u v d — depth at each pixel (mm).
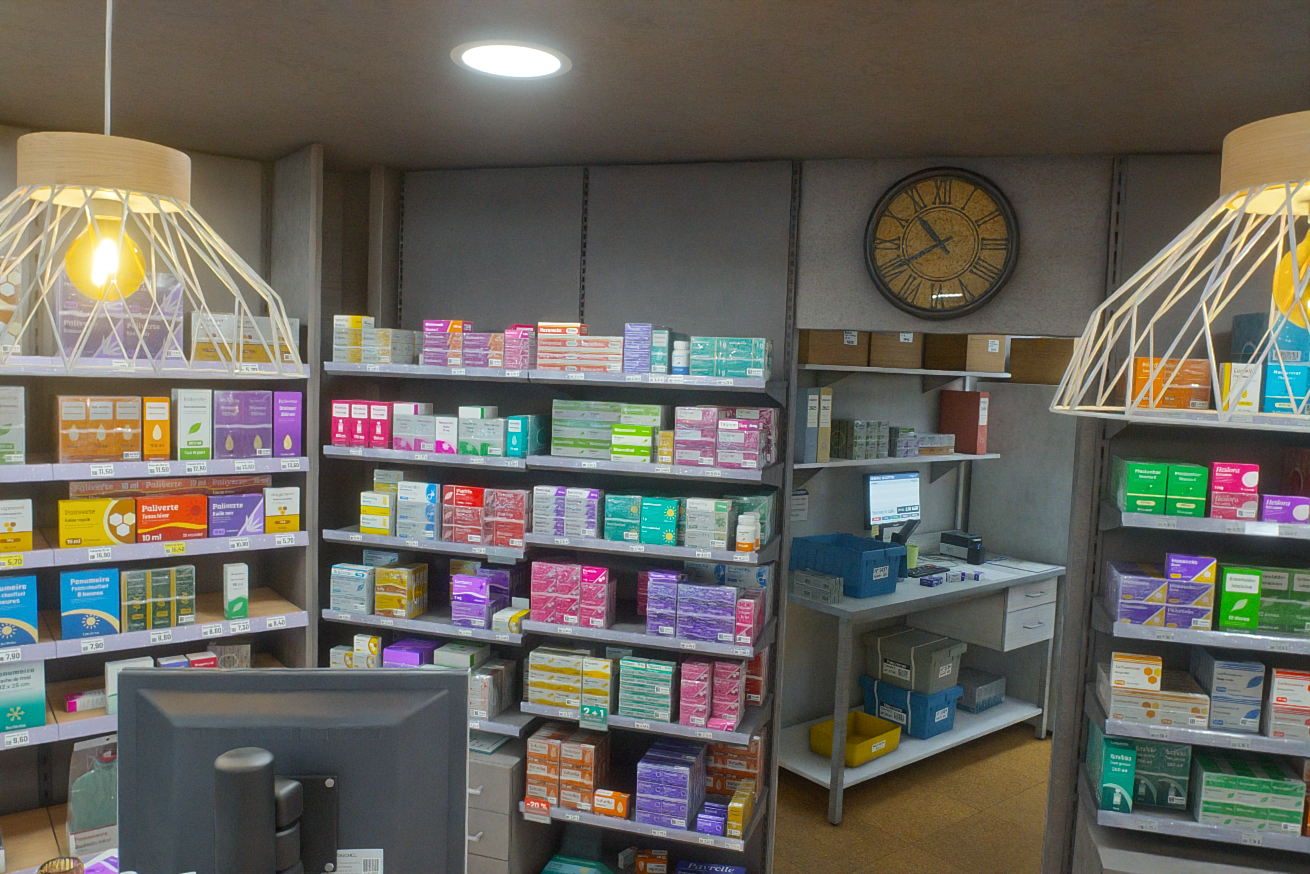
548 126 2366
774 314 2656
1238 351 2239
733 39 1692
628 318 2778
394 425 2626
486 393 2923
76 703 2414
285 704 1099
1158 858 2152
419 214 2952
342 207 3062
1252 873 2088
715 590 2393
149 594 2438
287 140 2602
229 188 2816
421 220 2951
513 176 2855
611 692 2509
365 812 1097
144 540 2418
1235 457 2349
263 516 2628
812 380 4506
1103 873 2106
